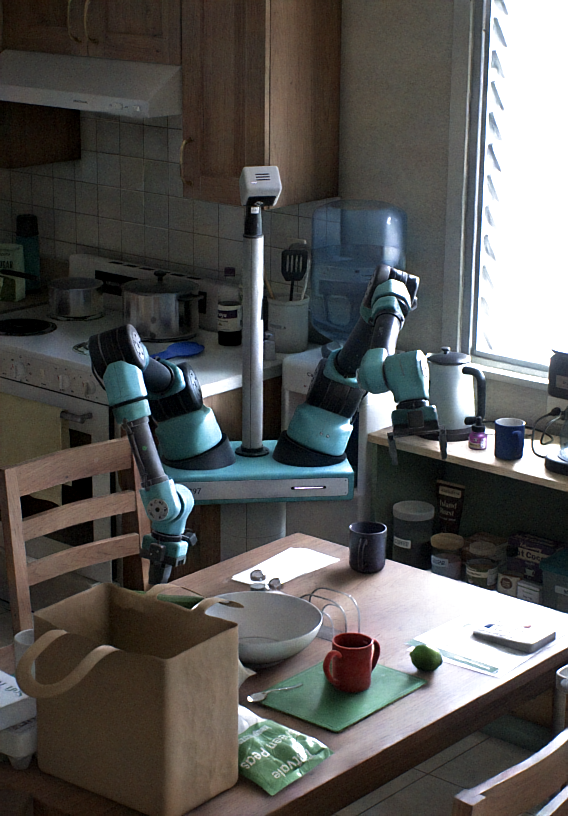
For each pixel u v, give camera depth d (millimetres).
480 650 3628
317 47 5033
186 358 5220
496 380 5011
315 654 3611
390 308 4004
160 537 4086
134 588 5314
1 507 4146
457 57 4843
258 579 3804
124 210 5832
